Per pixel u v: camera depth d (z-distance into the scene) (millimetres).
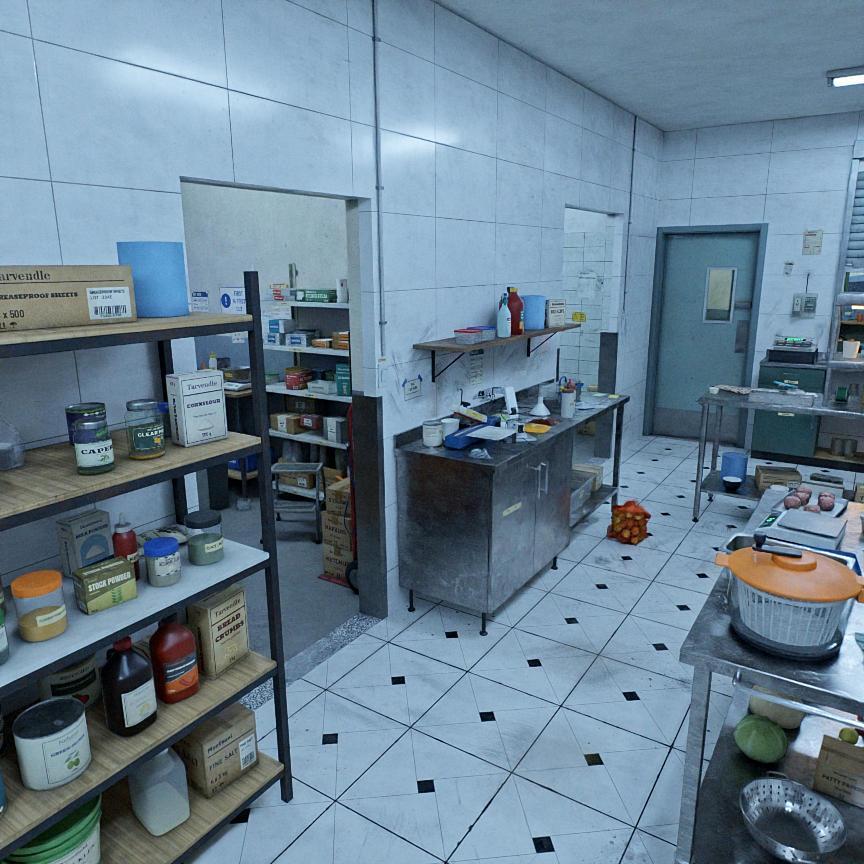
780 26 3558
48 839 1693
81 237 1946
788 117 5825
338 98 2744
